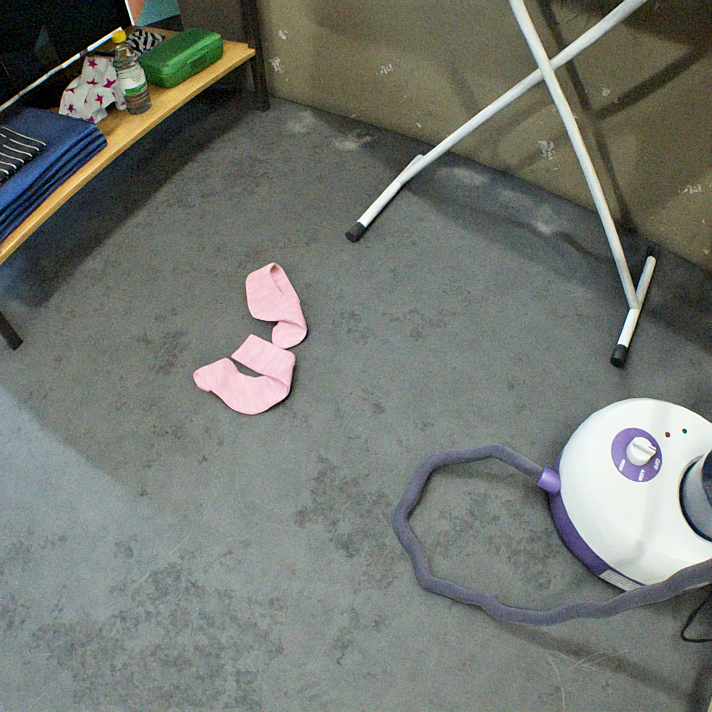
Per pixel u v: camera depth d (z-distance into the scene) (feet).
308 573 3.075
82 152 3.721
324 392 3.613
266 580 3.059
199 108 5.246
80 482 3.348
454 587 2.938
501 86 3.932
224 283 4.065
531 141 4.196
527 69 3.685
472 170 4.623
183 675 2.796
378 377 3.656
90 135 3.732
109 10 4.790
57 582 3.036
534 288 3.983
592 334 3.786
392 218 4.337
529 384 3.606
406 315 3.883
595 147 3.892
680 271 4.079
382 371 3.676
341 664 2.830
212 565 3.101
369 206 4.409
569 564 3.041
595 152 3.927
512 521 3.181
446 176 4.582
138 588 3.032
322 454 3.414
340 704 2.724
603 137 3.780
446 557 3.097
